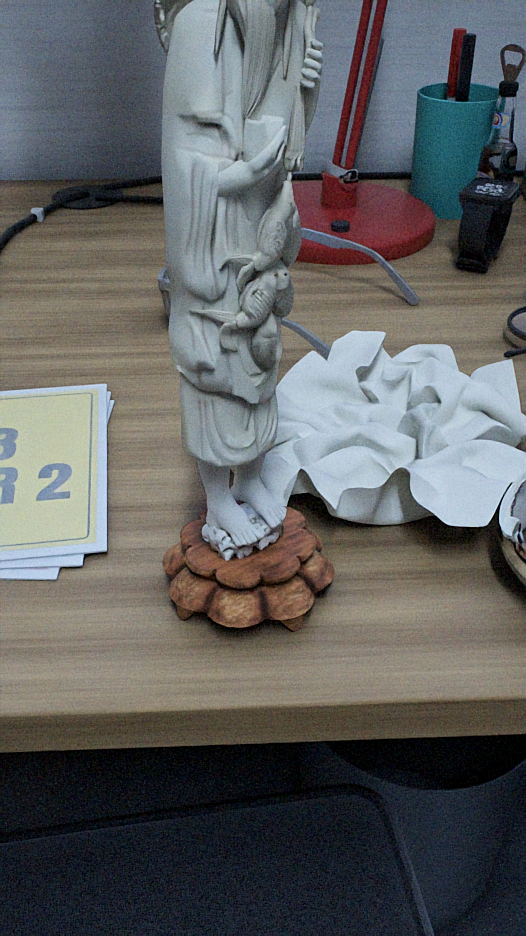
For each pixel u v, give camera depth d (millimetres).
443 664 365
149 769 1178
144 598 397
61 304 651
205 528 378
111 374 565
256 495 370
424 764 1152
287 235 287
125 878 567
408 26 835
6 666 364
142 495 460
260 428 338
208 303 299
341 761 836
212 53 258
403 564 416
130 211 815
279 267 296
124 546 427
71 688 355
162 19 271
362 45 708
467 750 1090
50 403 527
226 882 568
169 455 490
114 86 855
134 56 840
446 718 357
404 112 880
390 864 589
